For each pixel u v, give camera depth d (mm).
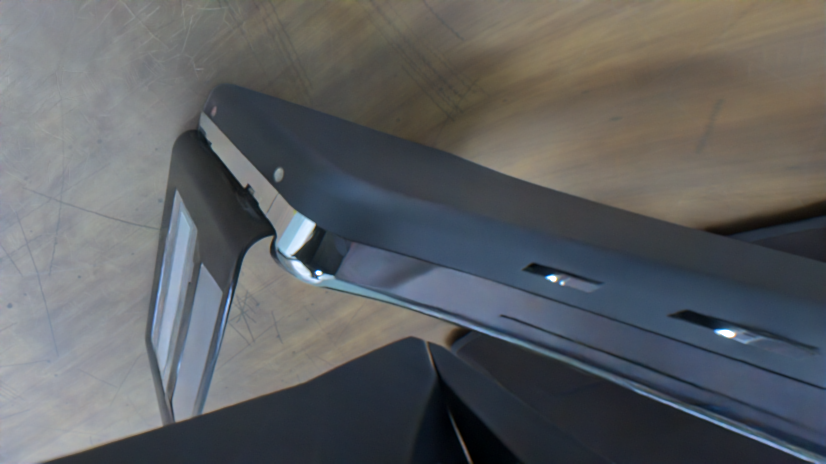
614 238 100
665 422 176
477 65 158
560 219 104
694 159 173
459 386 63
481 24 153
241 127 124
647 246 100
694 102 165
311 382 57
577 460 56
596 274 88
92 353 206
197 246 127
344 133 131
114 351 205
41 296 192
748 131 169
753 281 94
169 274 157
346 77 158
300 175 93
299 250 91
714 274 93
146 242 183
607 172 175
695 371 94
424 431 53
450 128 167
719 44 159
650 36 157
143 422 226
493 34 154
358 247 87
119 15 148
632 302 90
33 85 156
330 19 150
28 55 152
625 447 178
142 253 185
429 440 54
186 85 158
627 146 171
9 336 200
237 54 154
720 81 163
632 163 173
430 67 158
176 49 153
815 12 157
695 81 163
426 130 167
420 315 203
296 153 98
